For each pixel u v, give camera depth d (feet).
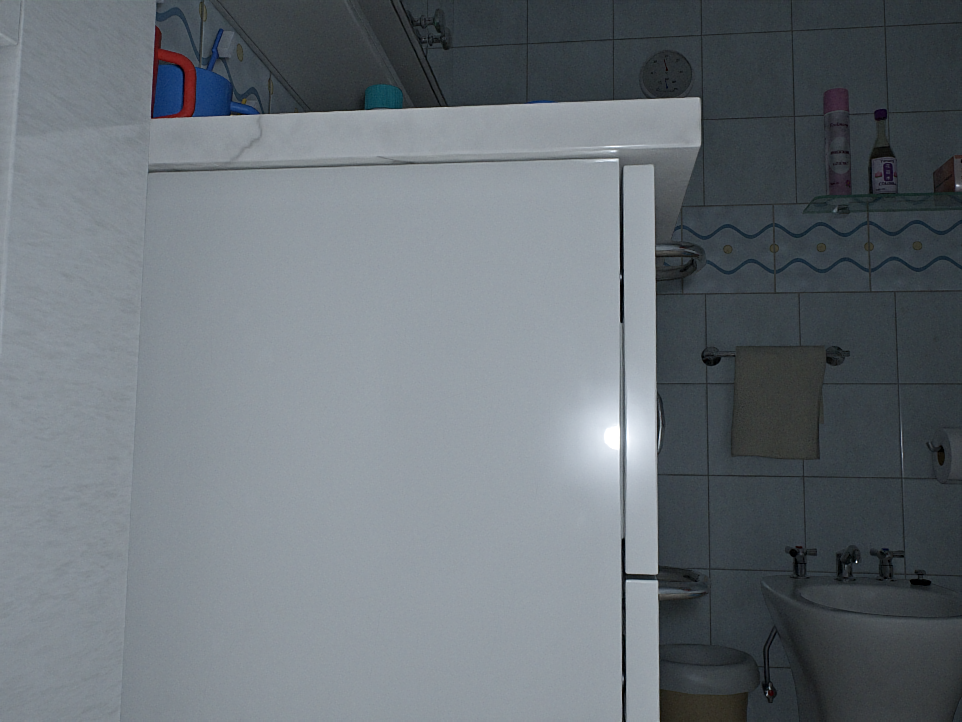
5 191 1.339
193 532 1.768
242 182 1.831
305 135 1.782
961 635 4.697
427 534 1.707
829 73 6.773
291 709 1.707
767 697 6.158
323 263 1.790
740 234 6.735
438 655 1.681
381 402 1.746
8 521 1.325
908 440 6.429
